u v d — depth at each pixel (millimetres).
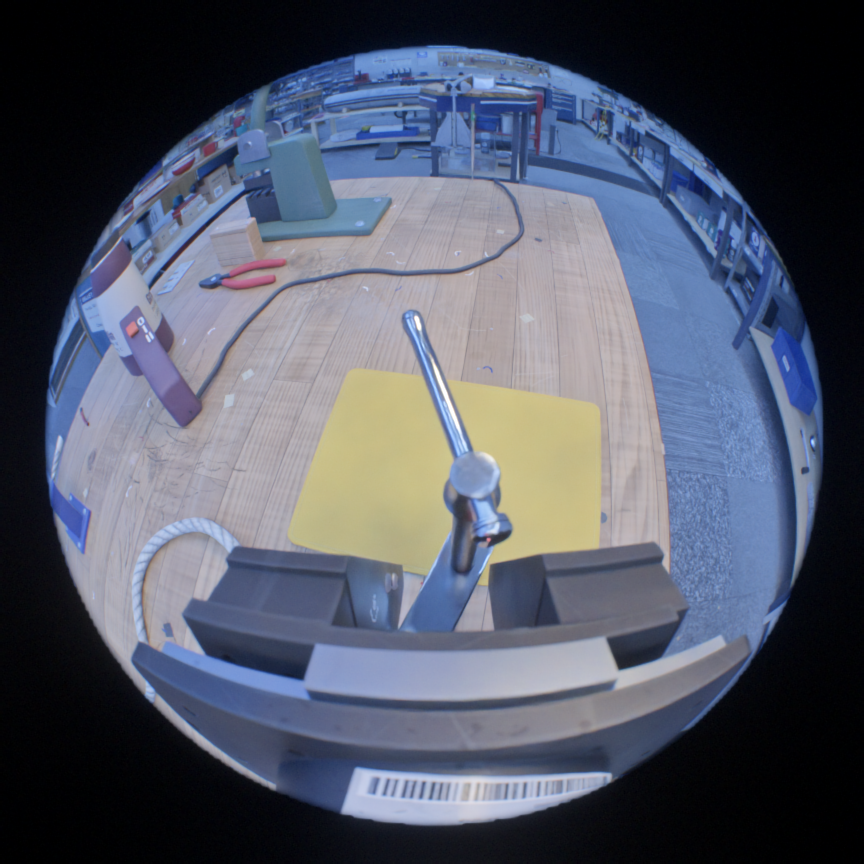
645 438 319
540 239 489
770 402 1411
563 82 4035
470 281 435
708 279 1952
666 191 2414
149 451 326
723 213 1863
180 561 268
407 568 266
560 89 4008
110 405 365
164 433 337
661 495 289
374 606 90
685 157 1681
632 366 363
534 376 357
